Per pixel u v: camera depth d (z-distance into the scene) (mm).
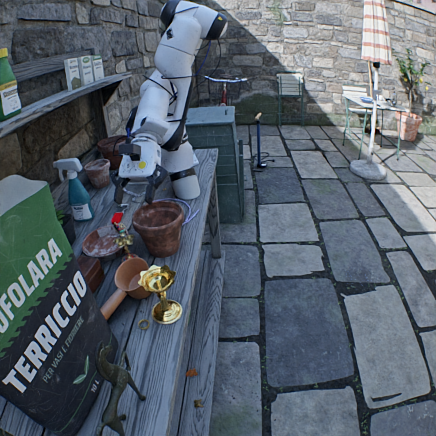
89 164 1123
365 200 2505
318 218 2323
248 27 3845
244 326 1517
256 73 4248
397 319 1383
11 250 265
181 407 926
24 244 288
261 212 2460
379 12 1957
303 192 2701
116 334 540
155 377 456
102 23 1238
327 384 1147
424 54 3545
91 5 1082
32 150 847
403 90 4015
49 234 330
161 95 779
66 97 717
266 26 3807
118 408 398
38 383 280
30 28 703
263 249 2058
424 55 3556
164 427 371
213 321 1281
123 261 699
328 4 3441
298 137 4074
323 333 1410
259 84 4341
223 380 1242
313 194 2656
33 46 741
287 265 1897
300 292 1684
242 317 1571
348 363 1222
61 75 974
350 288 1655
